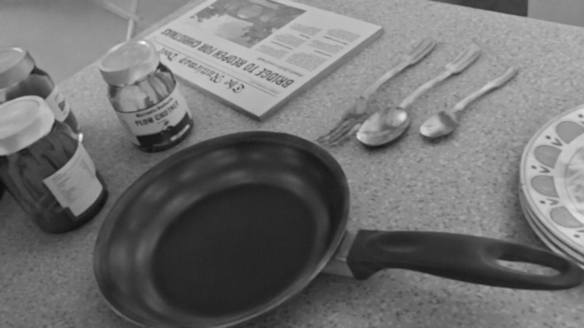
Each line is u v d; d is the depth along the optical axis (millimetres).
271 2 770
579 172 413
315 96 600
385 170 493
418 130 522
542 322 360
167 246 480
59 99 605
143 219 492
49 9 1907
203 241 473
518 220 422
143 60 530
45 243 526
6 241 541
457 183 463
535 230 389
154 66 543
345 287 414
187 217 501
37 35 1908
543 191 397
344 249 396
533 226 392
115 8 1797
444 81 568
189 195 514
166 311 425
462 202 447
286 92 602
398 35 651
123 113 554
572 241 358
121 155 602
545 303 369
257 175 514
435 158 490
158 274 459
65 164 492
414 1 701
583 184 404
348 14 715
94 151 619
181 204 510
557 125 439
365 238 392
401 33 653
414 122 532
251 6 775
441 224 436
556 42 572
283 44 679
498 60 573
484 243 350
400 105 532
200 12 799
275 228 467
